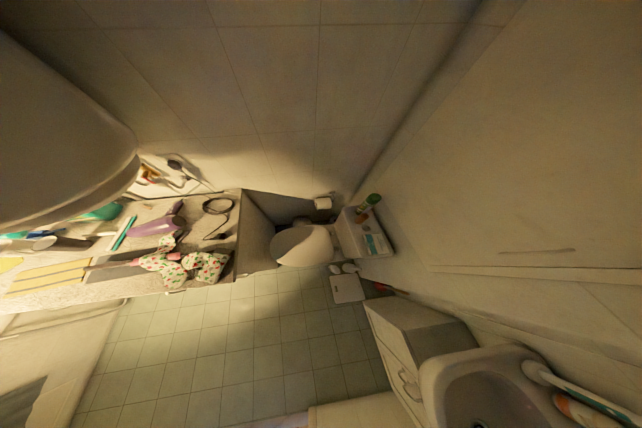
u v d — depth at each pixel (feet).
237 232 2.109
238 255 2.017
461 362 1.483
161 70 1.036
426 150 1.429
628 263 0.623
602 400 1.102
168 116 1.329
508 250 0.984
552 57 0.703
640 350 0.653
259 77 1.144
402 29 0.995
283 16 0.880
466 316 2.198
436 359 1.574
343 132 1.744
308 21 0.910
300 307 3.856
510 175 0.911
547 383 1.365
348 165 2.377
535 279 0.920
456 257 1.337
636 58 0.543
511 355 1.509
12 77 0.574
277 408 2.910
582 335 0.791
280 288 4.108
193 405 2.933
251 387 3.067
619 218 0.623
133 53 0.944
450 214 1.318
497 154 0.950
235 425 2.795
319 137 1.769
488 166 1.004
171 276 1.730
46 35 0.838
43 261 1.875
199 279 1.663
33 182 0.648
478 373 1.692
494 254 1.062
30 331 2.520
